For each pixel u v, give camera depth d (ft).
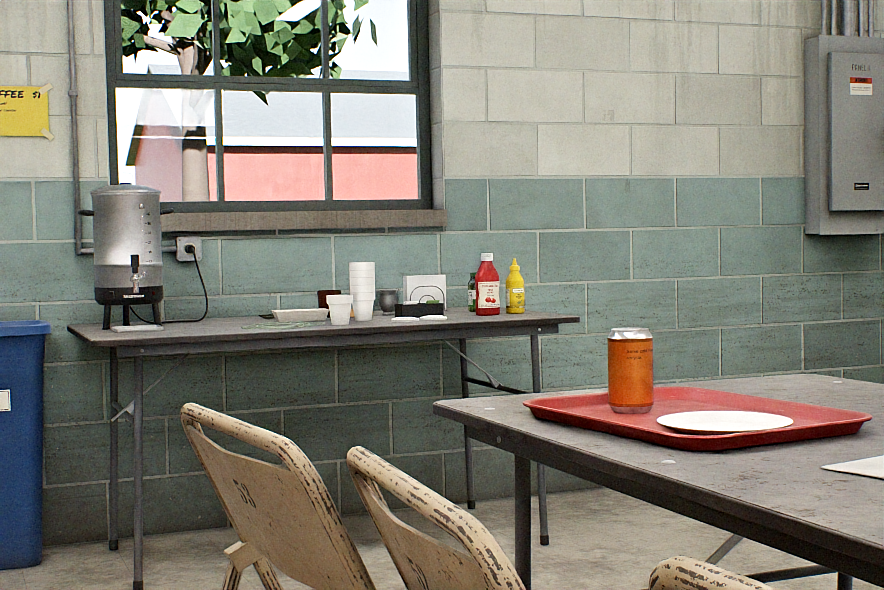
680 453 5.040
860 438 5.303
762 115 17.012
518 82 15.675
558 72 15.873
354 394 15.050
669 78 16.463
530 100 15.743
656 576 2.766
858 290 17.717
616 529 14.094
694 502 4.402
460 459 15.586
